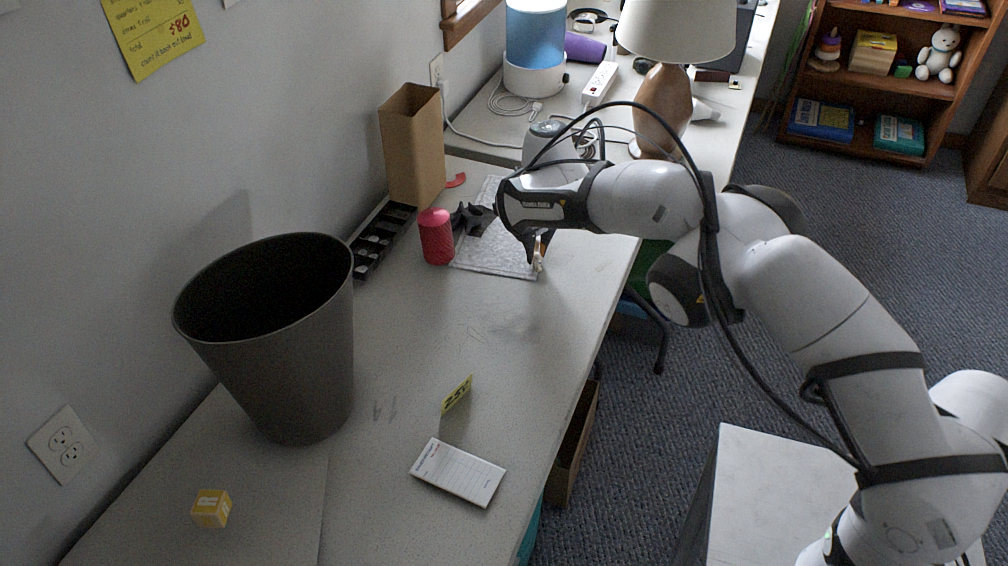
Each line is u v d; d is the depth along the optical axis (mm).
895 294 2451
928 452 685
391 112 1506
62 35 826
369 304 1385
